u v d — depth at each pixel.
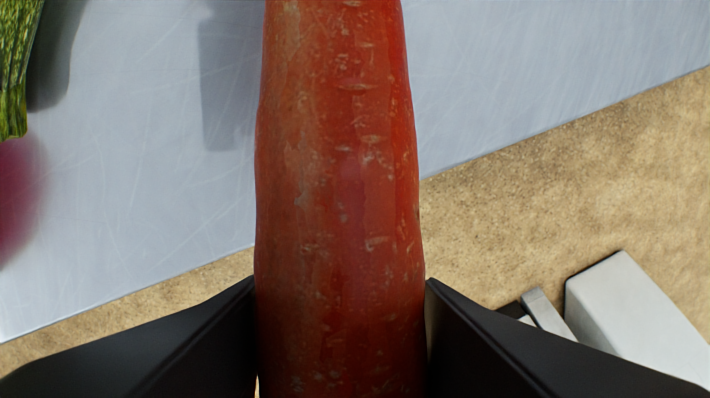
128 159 0.149
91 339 1.293
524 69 0.161
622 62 0.166
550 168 1.298
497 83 0.162
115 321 1.274
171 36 0.133
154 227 0.164
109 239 0.163
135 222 0.162
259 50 0.141
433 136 0.168
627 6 0.153
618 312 1.320
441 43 0.151
